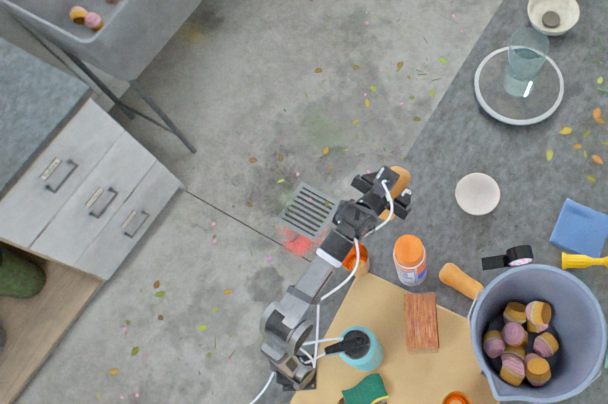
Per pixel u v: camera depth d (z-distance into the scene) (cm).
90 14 216.5
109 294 249.0
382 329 155.4
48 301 237.1
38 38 230.1
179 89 284.2
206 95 283.1
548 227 165.5
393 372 151.6
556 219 166.4
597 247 162.9
